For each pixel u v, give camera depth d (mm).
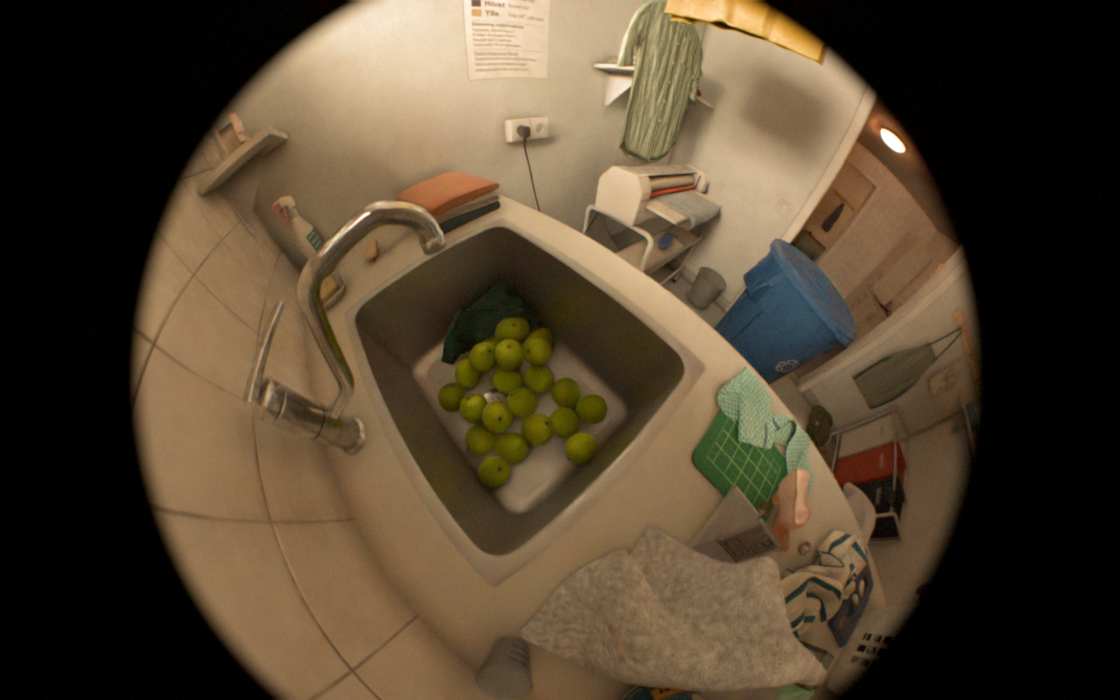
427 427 392
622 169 684
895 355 453
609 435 520
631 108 399
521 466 492
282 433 160
